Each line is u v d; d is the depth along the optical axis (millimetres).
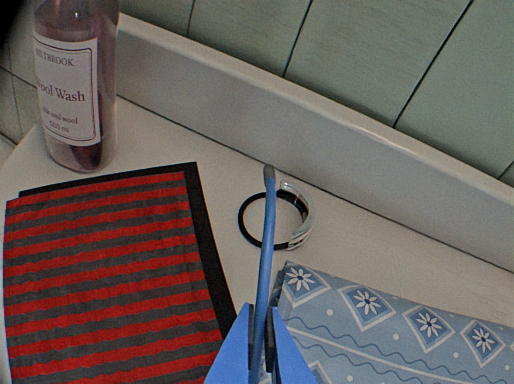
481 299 375
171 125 310
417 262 364
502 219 358
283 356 116
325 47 288
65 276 197
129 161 271
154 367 207
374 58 293
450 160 335
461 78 300
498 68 290
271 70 304
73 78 177
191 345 229
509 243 379
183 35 279
